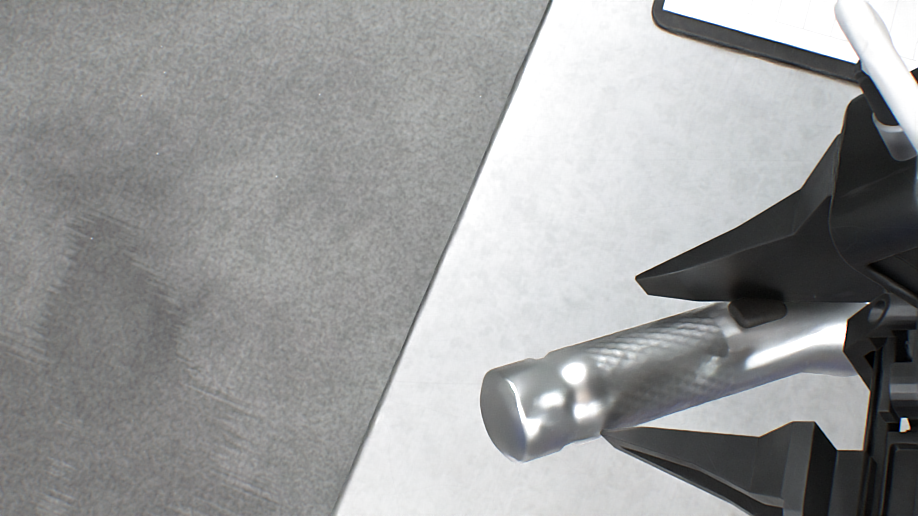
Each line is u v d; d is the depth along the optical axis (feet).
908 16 2.304
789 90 2.277
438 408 2.112
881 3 2.310
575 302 2.165
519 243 2.190
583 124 2.250
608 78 2.275
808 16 2.300
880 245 0.973
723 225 2.207
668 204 2.215
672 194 2.220
